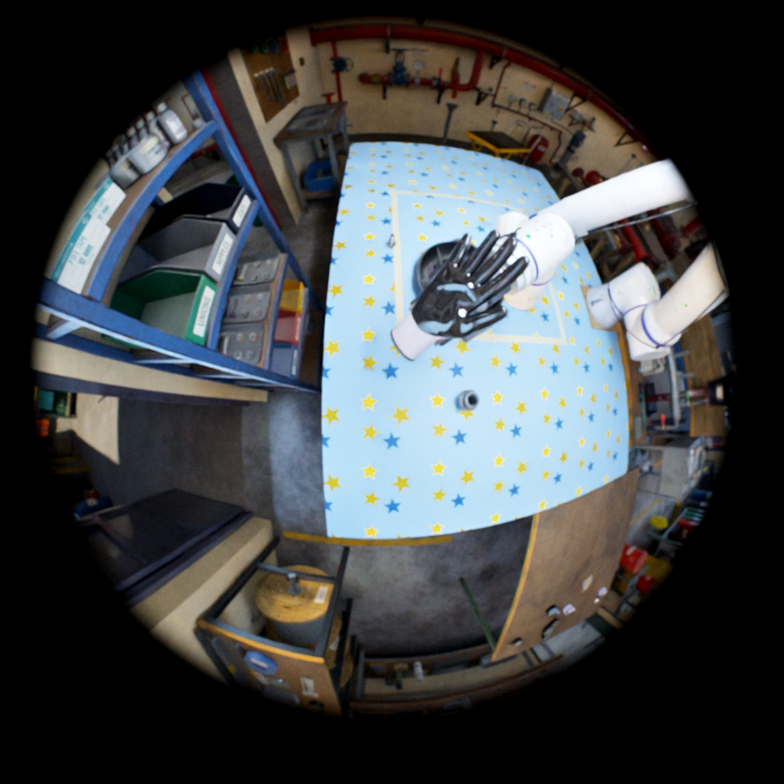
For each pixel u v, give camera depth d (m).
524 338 0.619
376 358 0.601
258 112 0.648
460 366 0.599
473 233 0.698
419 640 0.998
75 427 1.222
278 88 0.653
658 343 0.326
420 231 0.692
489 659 0.693
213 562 0.643
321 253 1.651
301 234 1.698
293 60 0.577
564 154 1.689
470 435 0.563
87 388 0.288
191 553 0.610
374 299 0.635
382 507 0.524
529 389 0.588
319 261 1.634
